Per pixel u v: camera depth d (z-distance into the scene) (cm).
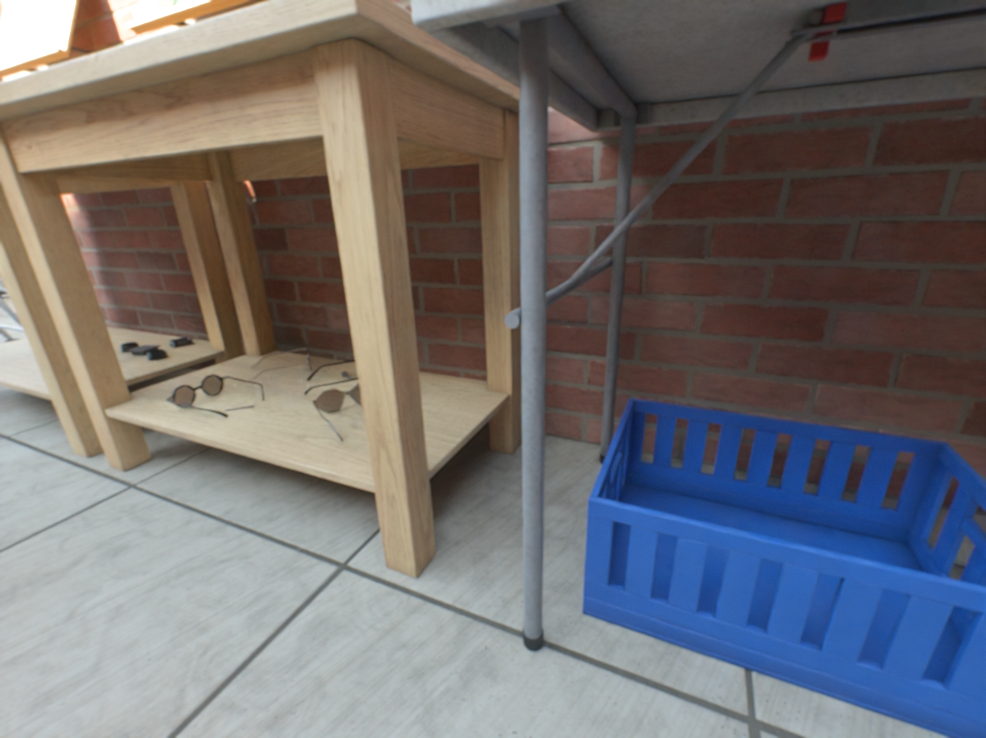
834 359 82.8
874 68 61.2
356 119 48.6
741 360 89.6
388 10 44.2
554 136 90.0
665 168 84.0
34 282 96.9
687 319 91.1
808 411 87.7
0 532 84.5
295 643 61.1
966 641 44.5
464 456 106.0
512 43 46.5
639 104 78.2
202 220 127.7
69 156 73.4
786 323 84.1
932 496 68.3
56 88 61.7
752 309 85.7
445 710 52.4
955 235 70.4
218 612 66.1
